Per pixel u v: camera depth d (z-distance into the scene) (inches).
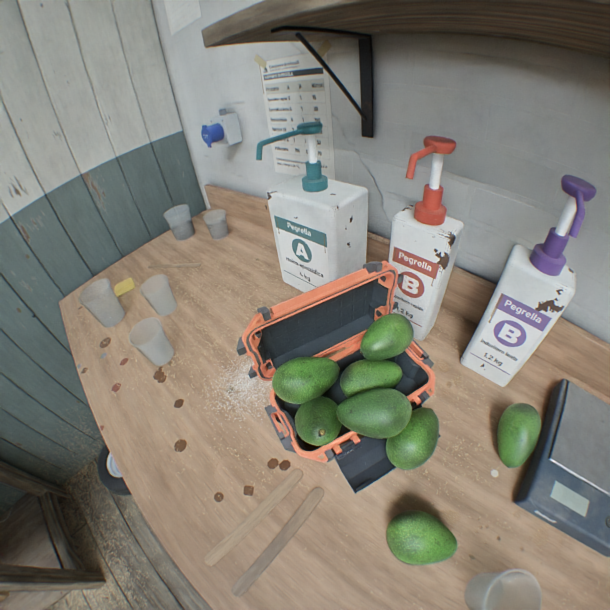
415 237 15.55
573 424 12.07
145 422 17.91
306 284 24.42
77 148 26.39
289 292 26.03
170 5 20.59
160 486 14.65
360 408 13.35
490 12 5.40
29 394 33.08
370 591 9.93
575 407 12.74
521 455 12.00
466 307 20.96
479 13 5.79
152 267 31.82
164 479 14.98
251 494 14.27
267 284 27.17
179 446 16.59
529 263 11.74
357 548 11.66
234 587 10.41
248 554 11.82
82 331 25.41
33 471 36.20
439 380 18.14
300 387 14.77
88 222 32.14
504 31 7.40
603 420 11.56
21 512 31.38
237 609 9.61
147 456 16.08
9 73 15.38
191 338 23.26
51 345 34.11
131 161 32.81
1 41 12.79
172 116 33.64
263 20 8.58
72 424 41.26
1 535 27.17
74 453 43.27
